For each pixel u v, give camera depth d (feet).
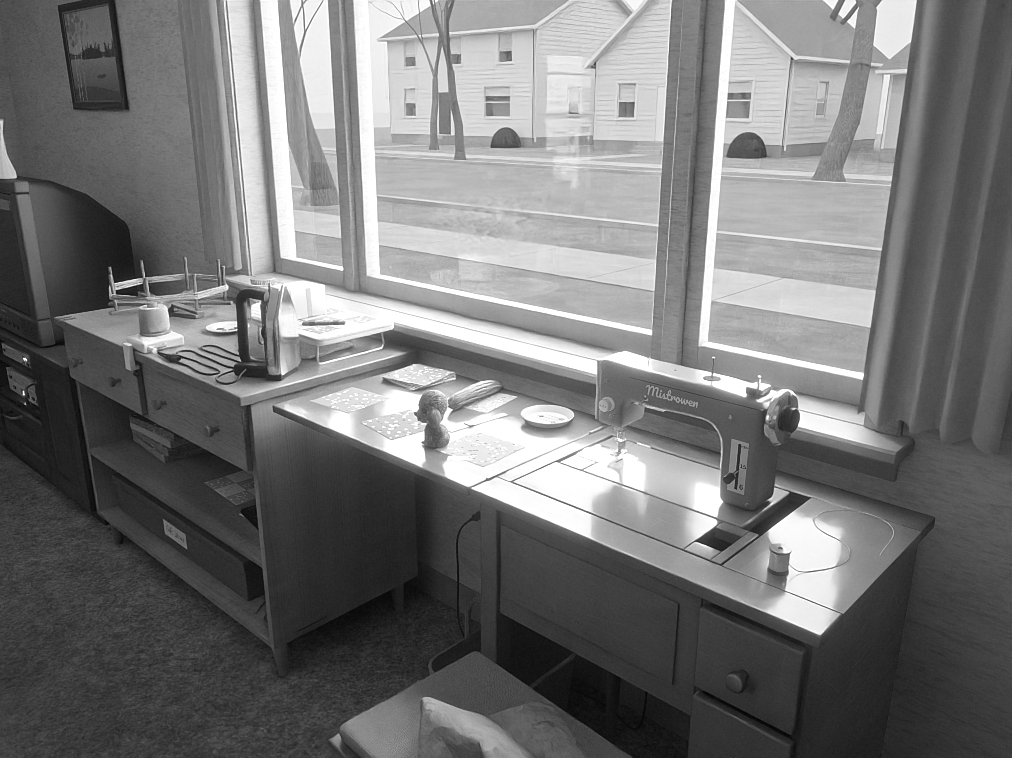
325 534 6.933
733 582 3.787
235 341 7.461
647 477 4.871
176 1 9.076
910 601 4.930
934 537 4.750
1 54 12.814
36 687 6.906
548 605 4.569
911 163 4.238
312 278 9.004
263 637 6.881
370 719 4.258
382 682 6.963
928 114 4.135
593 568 4.271
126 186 10.957
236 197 9.046
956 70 4.071
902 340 4.506
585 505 4.522
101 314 8.442
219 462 8.446
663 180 5.779
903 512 4.441
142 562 8.806
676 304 5.854
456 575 7.919
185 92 9.377
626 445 5.328
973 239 4.178
